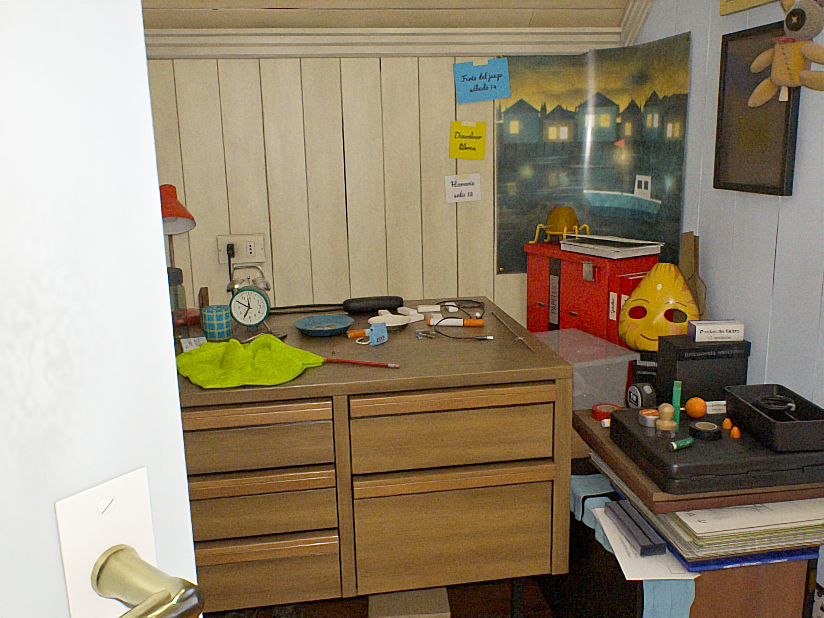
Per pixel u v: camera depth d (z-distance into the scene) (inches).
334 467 56.94
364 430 57.00
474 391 56.85
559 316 79.86
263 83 78.23
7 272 13.13
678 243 73.44
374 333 64.85
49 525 14.27
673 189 73.70
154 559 16.17
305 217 81.80
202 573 57.38
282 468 57.12
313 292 83.70
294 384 55.56
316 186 81.30
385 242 83.81
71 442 14.44
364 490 57.14
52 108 13.45
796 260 56.59
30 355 13.62
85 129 13.98
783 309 58.44
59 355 14.06
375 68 79.70
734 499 51.07
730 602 53.42
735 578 53.05
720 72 63.69
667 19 73.43
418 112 81.36
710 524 48.97
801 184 55.54
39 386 13.82
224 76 77.50
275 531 57.60
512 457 59.42
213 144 78.76
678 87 71.76
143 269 15.29
